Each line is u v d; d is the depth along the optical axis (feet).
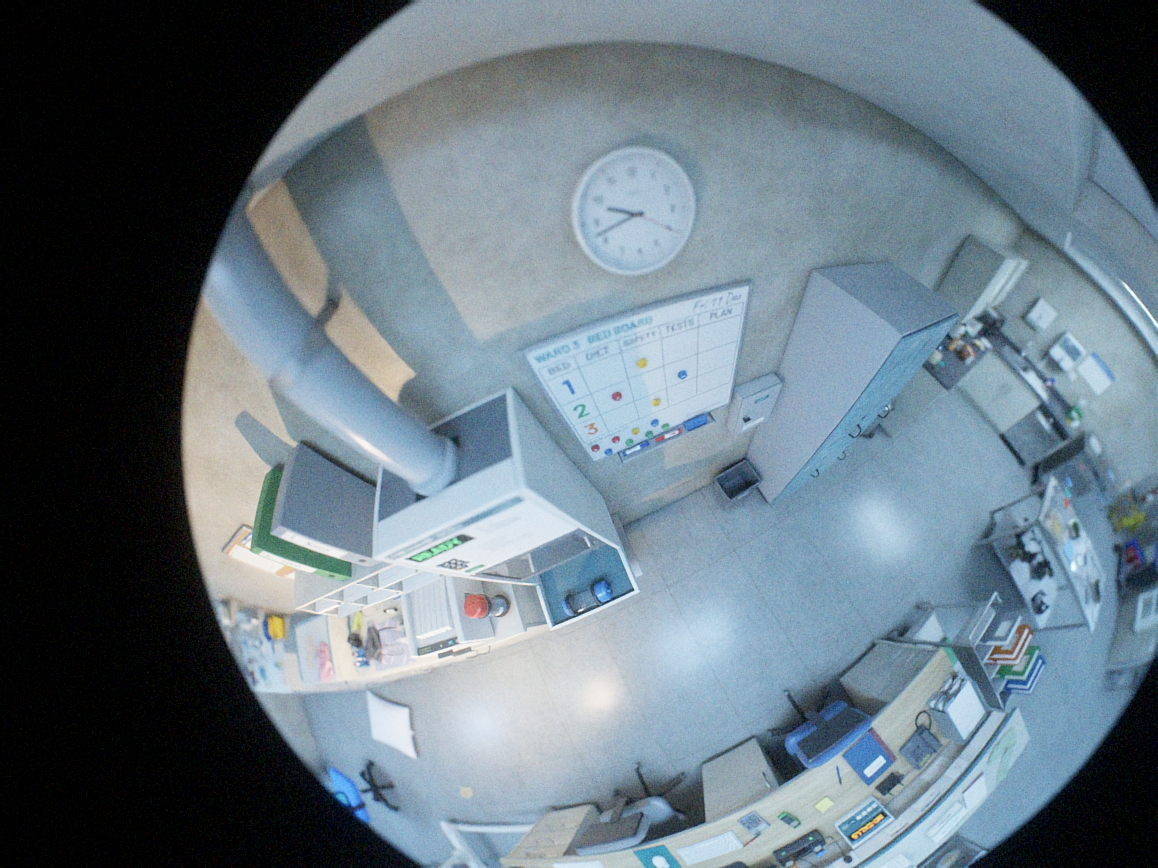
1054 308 5.443
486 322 1.680
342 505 1.358
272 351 0.391
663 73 0.907
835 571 6.275
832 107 1.337
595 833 1.592
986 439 8.652
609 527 4.087
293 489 0.866
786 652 5.243
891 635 5.159
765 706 4.550
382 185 0.642
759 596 5.998
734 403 4.425
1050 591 4.315
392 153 0.556
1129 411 3.169
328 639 1.880
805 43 0.587
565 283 1.807
